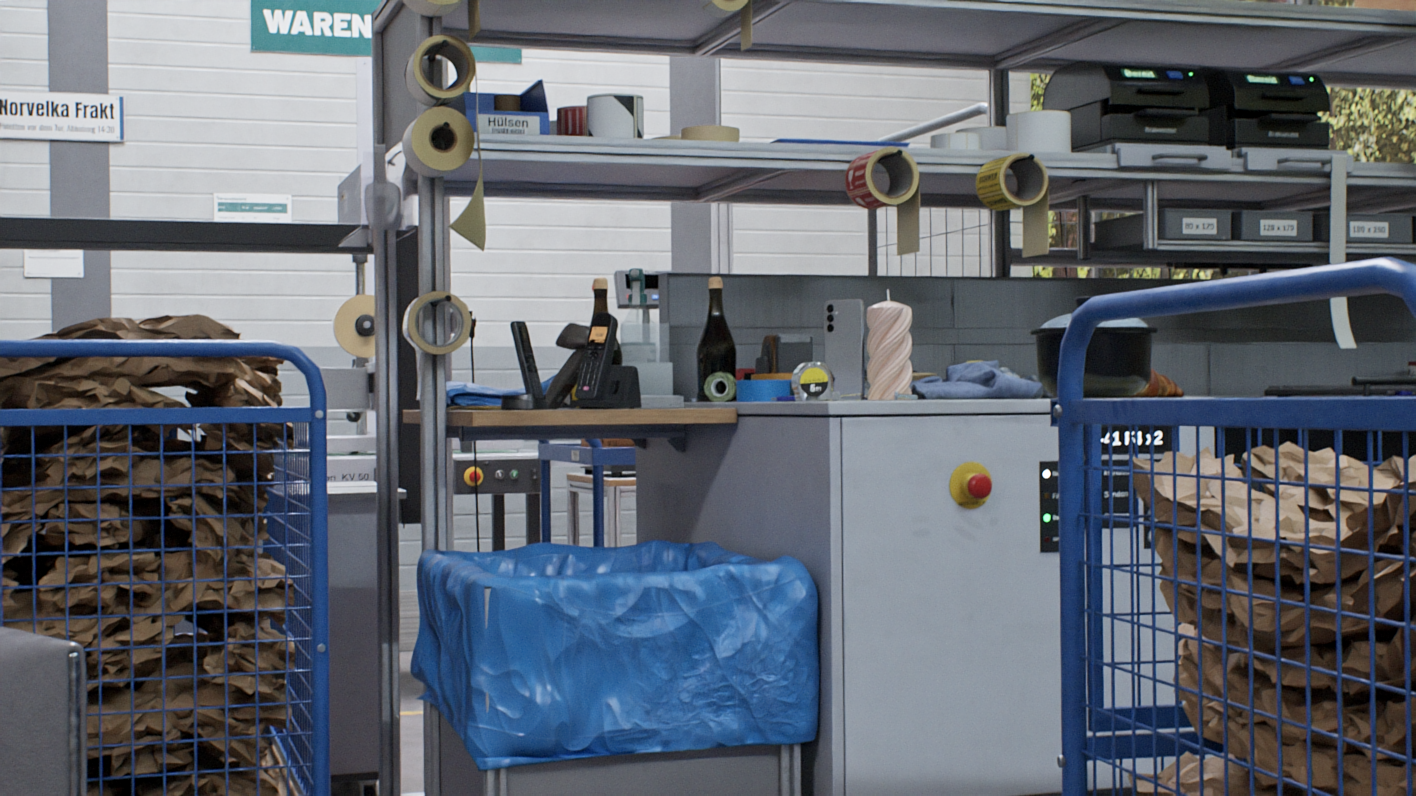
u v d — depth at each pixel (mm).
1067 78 3876
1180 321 4120
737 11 3715
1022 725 2920
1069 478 2073
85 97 7374
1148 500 2001
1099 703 2087
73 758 2312
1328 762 1822
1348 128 6416
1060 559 2083
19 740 2307
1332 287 1541
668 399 3349
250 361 3327
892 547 2855
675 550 3279
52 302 7344
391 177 3655
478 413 3089
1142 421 1898
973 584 2895
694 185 3977
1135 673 1939
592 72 7996
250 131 7572
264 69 7589
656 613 2774
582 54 7983
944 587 2880
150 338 3119
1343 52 4145
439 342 3260
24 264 7311
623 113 3440
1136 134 3726
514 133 3334
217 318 7532
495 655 2705
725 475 3305
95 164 7392
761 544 3126
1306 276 1579
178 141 7488
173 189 7482
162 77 7471
